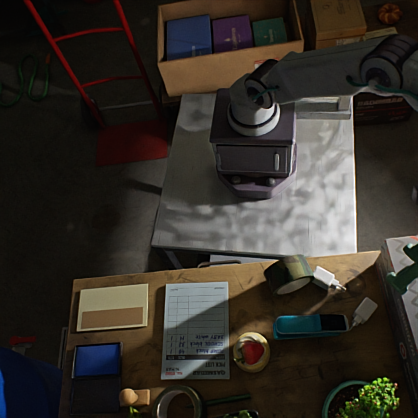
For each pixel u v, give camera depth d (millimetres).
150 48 2617
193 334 901
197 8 1840
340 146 1149
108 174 2214
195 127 1260
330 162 1131
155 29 2693
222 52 1630
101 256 1995
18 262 2051
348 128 1172
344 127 1176
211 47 1756
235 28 1814
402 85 551
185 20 1860
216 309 918
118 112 2408
